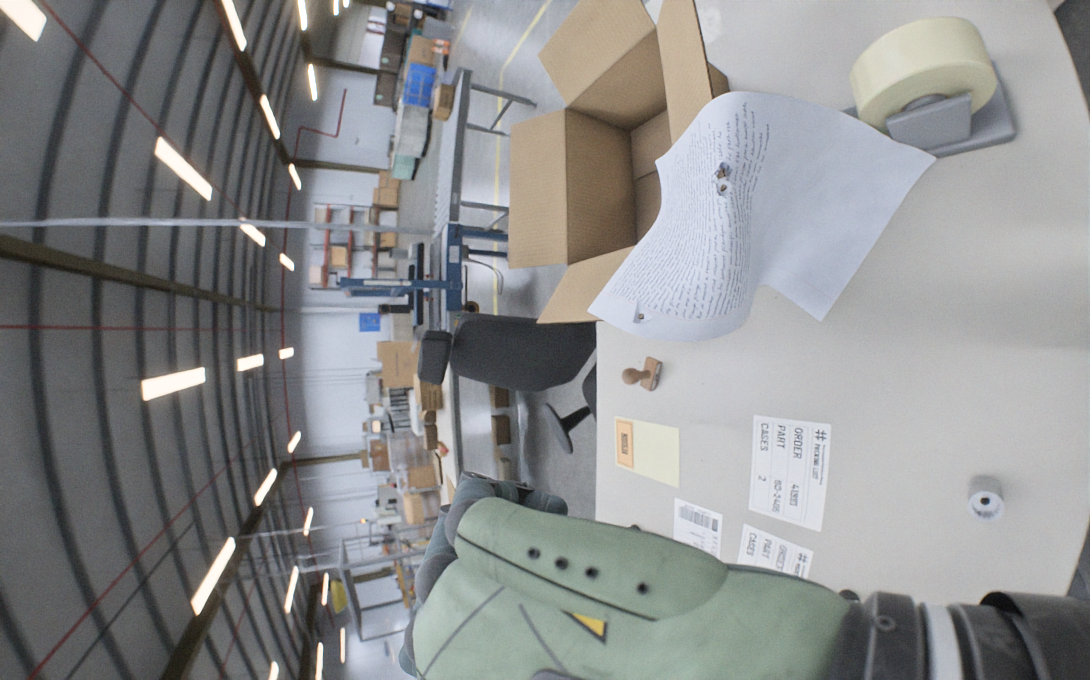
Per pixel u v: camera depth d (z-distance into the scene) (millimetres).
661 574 54
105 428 3751
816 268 354
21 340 2237
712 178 242
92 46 2521
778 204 289
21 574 1644
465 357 1117
